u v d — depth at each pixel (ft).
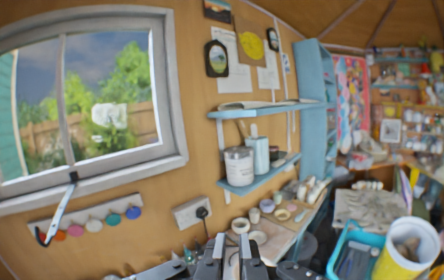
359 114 4.553
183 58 1.662
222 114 1.708
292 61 3.327
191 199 1.889
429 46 1.514
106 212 1.177
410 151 3.192
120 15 1.176
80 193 0.997
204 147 1.959
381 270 0.797
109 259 1.183
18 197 0.580
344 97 4.087
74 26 0.880
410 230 0.864
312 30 3.520
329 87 4.168
